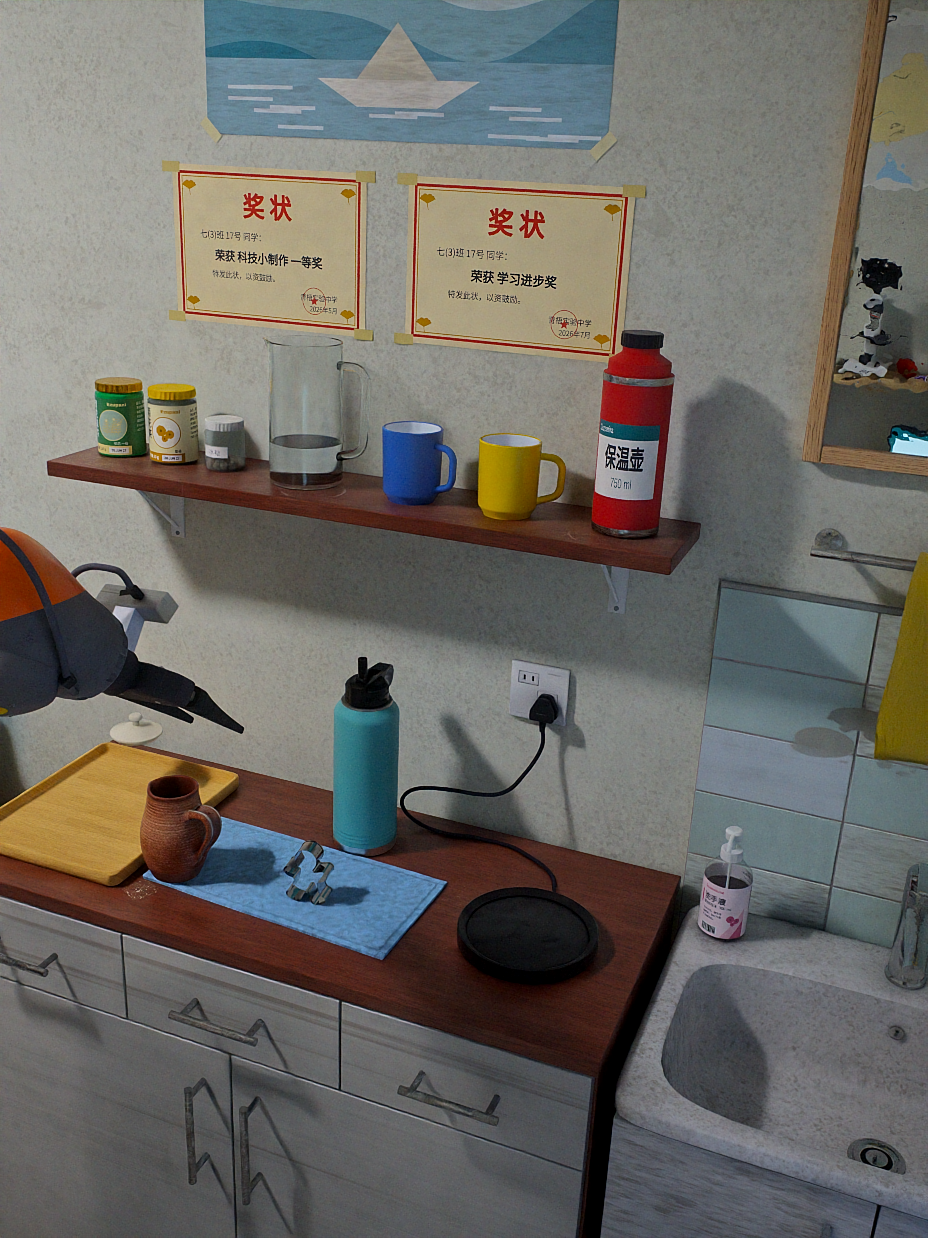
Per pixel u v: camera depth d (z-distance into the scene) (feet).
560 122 4.798
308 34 5.062
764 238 4.659
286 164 5.288
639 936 5.165
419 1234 5.063
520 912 5.201
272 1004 4.949
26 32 5.552
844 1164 4.153
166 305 5.742
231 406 5.788
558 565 5.422
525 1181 4.746
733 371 4.863
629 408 4.646
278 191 5.339
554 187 4.889
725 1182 4.352
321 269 5.383
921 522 4.781
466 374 5.292
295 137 5.233
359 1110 4.960
